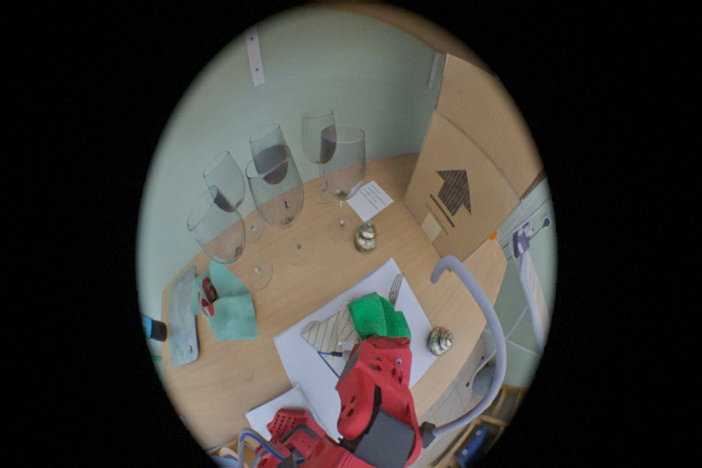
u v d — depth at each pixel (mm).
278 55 116
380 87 256
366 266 301
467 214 204
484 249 340
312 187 390
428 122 407
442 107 148
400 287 285
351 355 125
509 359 562
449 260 51
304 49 127
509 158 83
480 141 120
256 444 133
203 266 279
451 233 259
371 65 198
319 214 351
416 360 227
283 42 98
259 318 247
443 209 259
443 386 199
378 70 213
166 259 197
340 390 75
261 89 154
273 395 190
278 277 284
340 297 274
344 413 55
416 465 516
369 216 352
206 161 175
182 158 121
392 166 454
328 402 196
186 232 227
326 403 195
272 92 172
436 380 207
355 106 285
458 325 250
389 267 302
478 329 241
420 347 237
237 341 222
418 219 346
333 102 255
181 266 263
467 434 498
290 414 157
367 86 246
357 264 302
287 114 228
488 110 77
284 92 185
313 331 236
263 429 144
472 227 202
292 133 271
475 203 179
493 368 645
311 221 342
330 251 312
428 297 278
